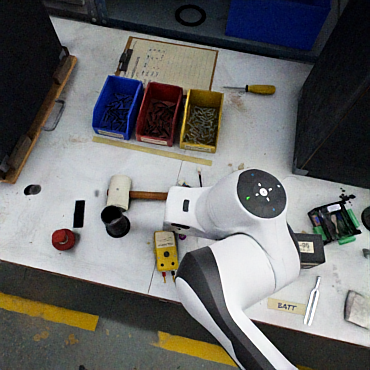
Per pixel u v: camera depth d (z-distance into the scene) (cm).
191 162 88.4
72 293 147.2
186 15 111.0
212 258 38.8
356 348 141.5
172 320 143.8
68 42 106.3
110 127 91.8
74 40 106.8
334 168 80.7
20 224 79.2
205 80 100.7
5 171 77.2
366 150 71.1
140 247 77.8
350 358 139.7
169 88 91.3
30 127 84.2
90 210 81.4
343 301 74.0
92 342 138.9
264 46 105.9
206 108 94.8
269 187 39.3
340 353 140.4
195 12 111.9
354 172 80.3
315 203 84.4
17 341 138.0
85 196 83.0
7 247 76.6
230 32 105.7
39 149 88.5
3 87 70.2
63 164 86.7
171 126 92.7
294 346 141.0
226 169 87.8
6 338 138.4
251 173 39.9
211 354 138.5
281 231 39.6
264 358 32.2
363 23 60.0
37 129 84.0
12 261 75.3
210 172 87.3
